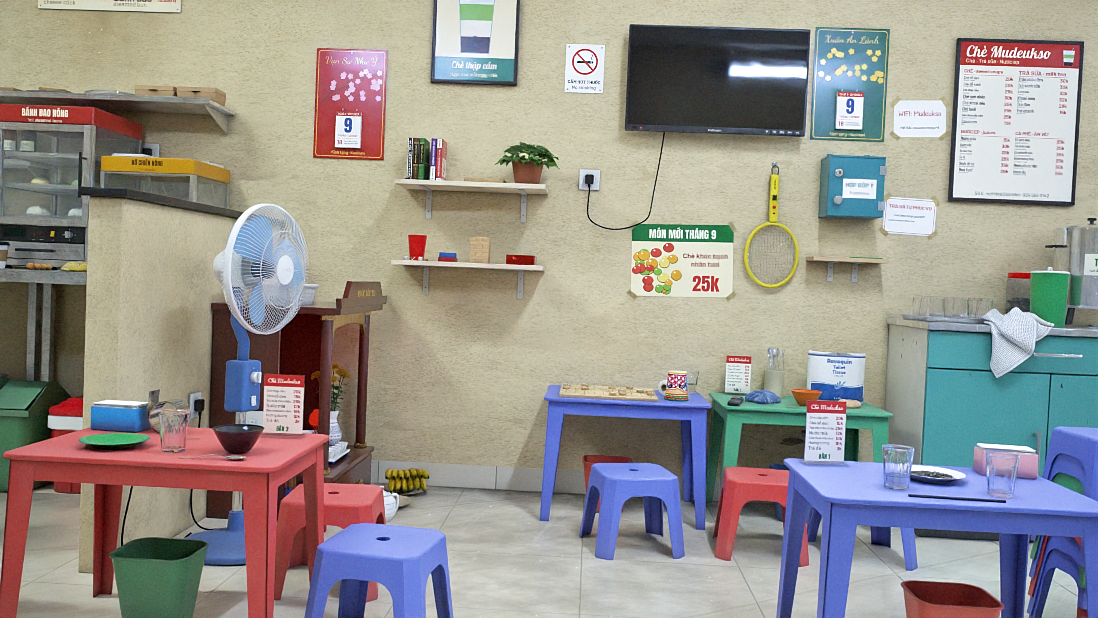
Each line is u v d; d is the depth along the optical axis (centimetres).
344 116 381.3
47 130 346.7
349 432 387.1
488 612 243.0
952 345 330.3
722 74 368.4
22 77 389.8
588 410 337.4
